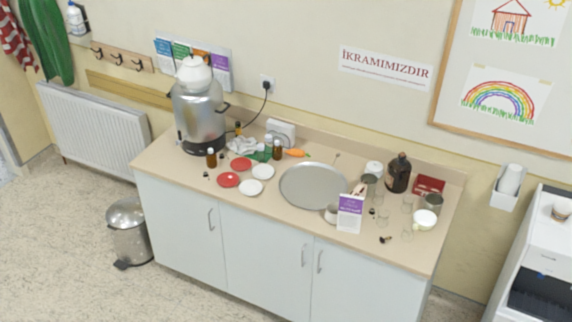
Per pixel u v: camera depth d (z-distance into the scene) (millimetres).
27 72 3605
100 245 3392
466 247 2742
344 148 2697
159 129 3331
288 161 2655
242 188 2491
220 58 2712
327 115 2640
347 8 2246
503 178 2309
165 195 2684
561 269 2025
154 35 2862
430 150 2483
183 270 3066
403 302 2320
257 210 2397
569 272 2016
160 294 3108
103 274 3222
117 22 2932
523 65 2044
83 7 2980
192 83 2434
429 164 2514
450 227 2711
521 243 2167
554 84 2036
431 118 2354
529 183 2353
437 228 2312
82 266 3269
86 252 3351
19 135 3730
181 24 2727
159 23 2793
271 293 2778
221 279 2930
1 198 3721
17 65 3551
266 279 2721
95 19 2998
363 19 2242
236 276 2839
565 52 1952
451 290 2985
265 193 2480
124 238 3089
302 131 2760
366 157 2666
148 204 2810
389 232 2294
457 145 2401
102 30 3026
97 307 3050
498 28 2003
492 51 2064
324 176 2564
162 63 2919
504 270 2502
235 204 2443
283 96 2698
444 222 2339
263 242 2539
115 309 3038
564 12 1876
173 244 2941
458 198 2453
